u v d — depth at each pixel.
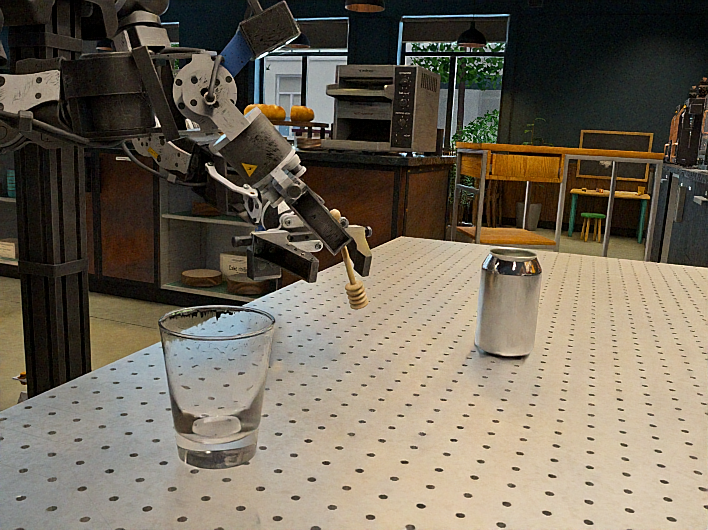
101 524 0.369
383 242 3.007
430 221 3.460
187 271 3.654
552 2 7.439
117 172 3.511
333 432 0.504
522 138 7.829
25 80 0.560
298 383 0.600
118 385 0.573
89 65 0.559
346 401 0.565
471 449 0.486
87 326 0.883
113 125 0.574
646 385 0.637
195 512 0.387
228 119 0.569
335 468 0.449
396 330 0.784
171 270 3.627
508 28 7.810
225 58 0.576
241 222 3.312
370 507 0.402
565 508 0.411
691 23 6.951
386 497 0.417
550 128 7.689
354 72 3.090
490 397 0.589
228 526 0.375
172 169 0.875
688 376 0.668
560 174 3.420
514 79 7.739
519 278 0.673
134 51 0.557
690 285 1.143
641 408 0.578
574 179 7.684
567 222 7.799
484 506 0.409
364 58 8.388
